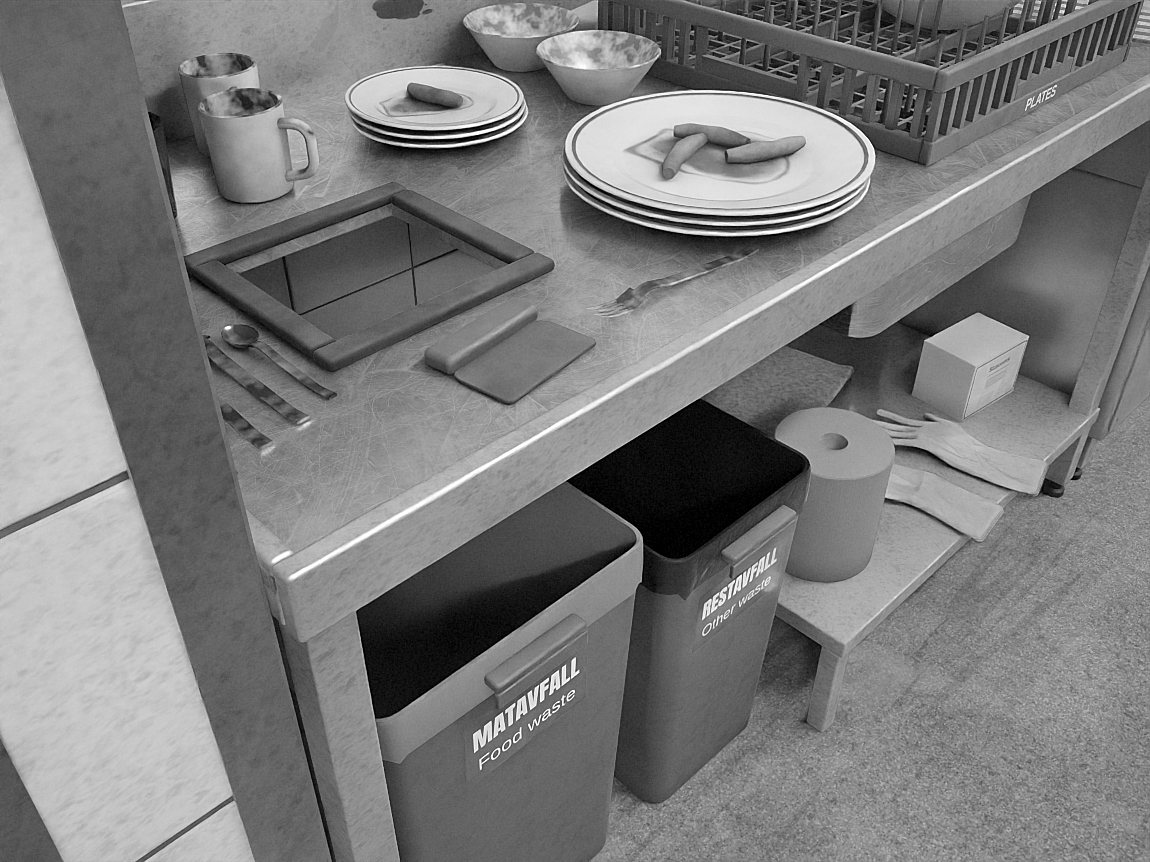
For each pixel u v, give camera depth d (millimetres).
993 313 2037
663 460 1541
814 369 1997
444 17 1386
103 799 453
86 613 405
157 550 414
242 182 1051
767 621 1463
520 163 1150
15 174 319
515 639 1023
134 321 365
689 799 1522
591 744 1266
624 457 1605
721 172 1062
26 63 306
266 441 753
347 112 1269
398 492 714
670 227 976
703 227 985
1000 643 1755
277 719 507
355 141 1198
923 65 1102
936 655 1735
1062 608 1818
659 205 970
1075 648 1747
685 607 1247
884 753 1584
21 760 414
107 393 370
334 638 722
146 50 1135
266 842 542
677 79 1340
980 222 1128
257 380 812
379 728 943
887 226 1003
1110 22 1333
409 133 1145
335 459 742
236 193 1059
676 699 1362
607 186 1003
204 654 455
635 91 1327
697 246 997
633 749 1460
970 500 1717
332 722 760
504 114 1164
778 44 1212
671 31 1325
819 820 1495
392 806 1027
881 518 1700
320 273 1449
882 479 1495
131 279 357
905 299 1381
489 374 819
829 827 1486
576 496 1196
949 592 1848
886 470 1492
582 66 1339
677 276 938
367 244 1484
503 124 1165
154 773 468
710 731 1509
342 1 1273
